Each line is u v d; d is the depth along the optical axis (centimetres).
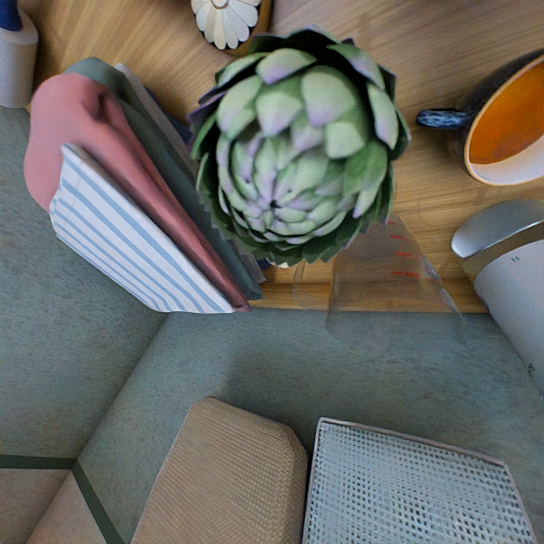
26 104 17.8
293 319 27.3
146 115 11.7
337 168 5.5
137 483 17.9
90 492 18.6
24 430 18.5
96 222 15.7
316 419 17.1
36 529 17.0
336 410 17.0
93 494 18.3
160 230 13.6
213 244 18.9
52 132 10.5
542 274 8.7
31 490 17.9
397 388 16.2
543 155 7.9
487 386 13.3
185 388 25.4
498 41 7.7
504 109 8.0
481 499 7.5
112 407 27.3
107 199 12.4
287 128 5.2
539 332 8.2
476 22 7.5
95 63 9.0
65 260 24.7
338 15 9.1
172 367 29.2
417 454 10.1
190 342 31.9
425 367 16.4
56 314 23.2
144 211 13.8
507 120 8.2
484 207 13.7
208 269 17.8
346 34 9.6
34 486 18.2
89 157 10.3
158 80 14.5
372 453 11.0
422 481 9.1
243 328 29.8
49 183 15.6
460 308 17.4
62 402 22.3
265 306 30.2
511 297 9.9
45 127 10.5
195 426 15.7
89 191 12.5
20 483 17.2
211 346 29.5
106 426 25.0
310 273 27.6
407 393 15.6
